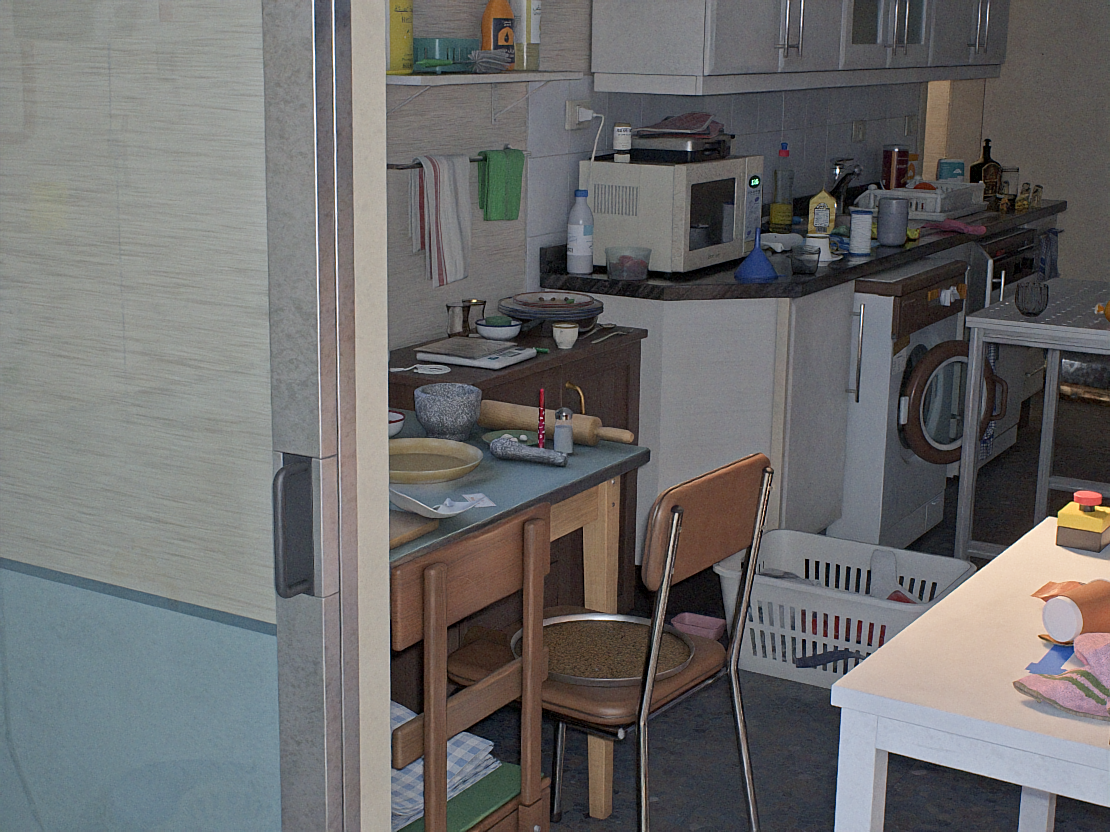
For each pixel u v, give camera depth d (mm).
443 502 2808
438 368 3646
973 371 4342
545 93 4292
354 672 1702
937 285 4928
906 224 5024
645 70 4390
